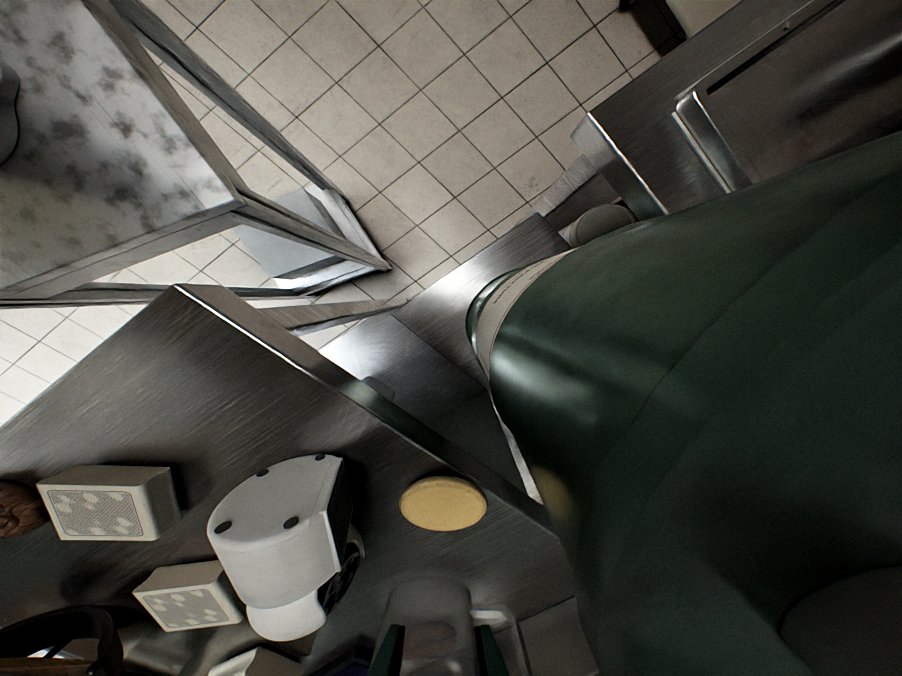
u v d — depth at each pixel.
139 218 0.264
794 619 0.068
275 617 0.164
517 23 0.805
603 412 0.060
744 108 0.253
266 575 0.147
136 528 0.202
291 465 0.203
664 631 0.070
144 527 0.202
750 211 0.061
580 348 0.079
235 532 0.146
